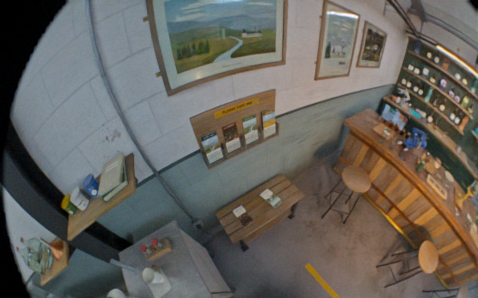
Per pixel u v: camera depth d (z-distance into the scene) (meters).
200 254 1.091
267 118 1.079
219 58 0.633
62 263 0.301
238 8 0.477
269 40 0.696
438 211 1.059
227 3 0.433
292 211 1.757
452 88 1.242
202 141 0.886
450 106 1.448
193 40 0.496
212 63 0.632
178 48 0.483
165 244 0.764
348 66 1.221
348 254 1.583
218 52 0.607
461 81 0.995
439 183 1.020
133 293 0.583
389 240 1.629
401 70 1.998
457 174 1.502
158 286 0.645
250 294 1.353
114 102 0.432
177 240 0.841
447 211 0.837
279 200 1.512
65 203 0.337
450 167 1.613
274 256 1.611
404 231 1.570
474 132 1.111
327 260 1.560
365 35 1.016
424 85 1.747
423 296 1.041
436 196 0.932
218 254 1.608
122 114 0.495
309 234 1.760
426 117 2.029
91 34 0.165
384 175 1.598
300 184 2.196
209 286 0.782
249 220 1.386
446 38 0.781
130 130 0.567
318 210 1.949
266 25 0.616
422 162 1.053
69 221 0.365
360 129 1.450
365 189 1.323
